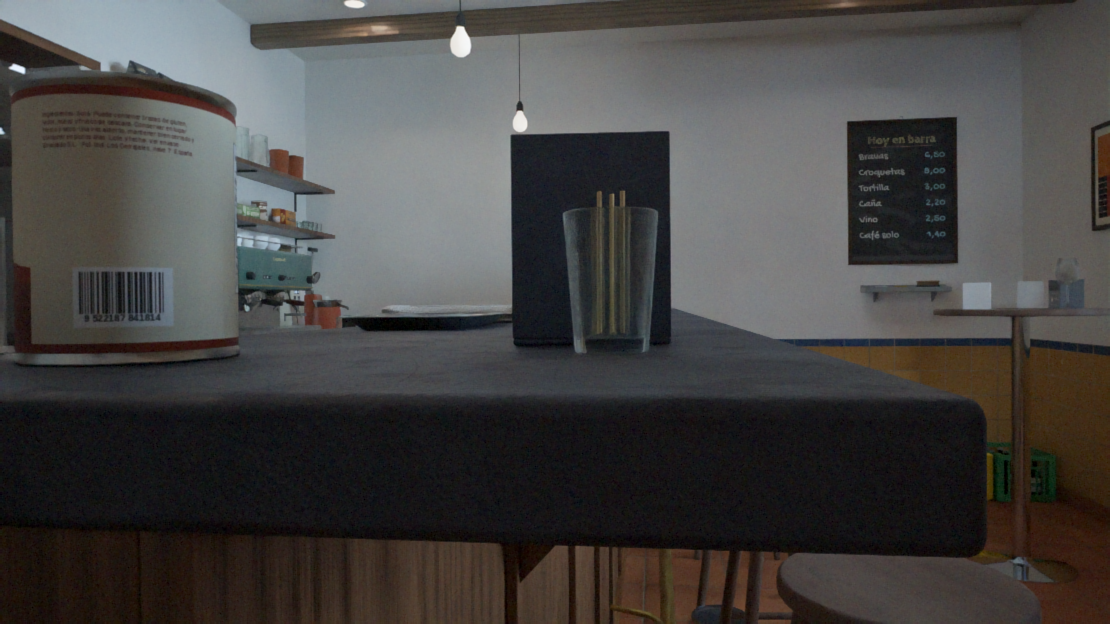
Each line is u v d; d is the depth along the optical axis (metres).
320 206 5.163
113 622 0.232
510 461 0.194
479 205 5.015
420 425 0.197
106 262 0.307
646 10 4.155
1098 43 3.764
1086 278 3.895
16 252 0.316
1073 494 4.019
